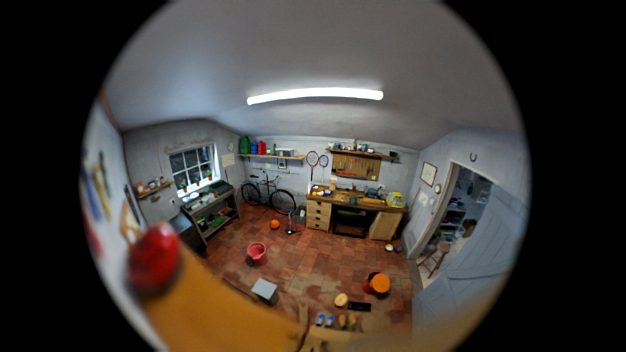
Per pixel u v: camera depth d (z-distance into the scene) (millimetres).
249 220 2992
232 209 3002
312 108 1625
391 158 2288
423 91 551
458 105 418
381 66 467
